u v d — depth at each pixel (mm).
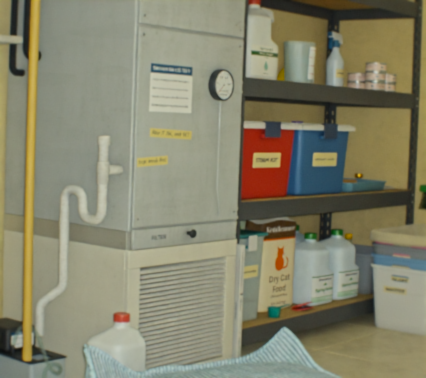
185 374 2164
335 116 4178
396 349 3284
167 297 2674
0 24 2850
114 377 2112
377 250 3609
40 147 2771
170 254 2666
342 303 3594
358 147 4120
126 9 2524
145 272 2598
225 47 2778
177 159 2655
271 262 3383
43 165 2764
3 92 2879
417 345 3351
